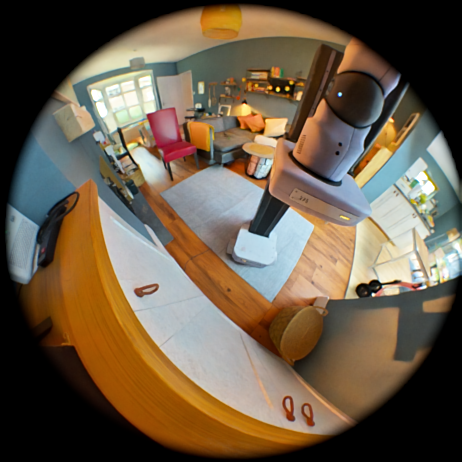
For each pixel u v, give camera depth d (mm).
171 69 1697
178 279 590
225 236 1170
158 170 1718
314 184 186
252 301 893
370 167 1044
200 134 1341
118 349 64
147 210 1255
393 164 734
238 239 898
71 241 113
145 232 841
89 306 78
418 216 753
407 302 188
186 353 145
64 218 132
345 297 917
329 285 989
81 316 66
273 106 1728
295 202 234
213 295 893
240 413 54
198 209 1325
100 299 87
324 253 1183
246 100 1925
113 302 94
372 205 1481
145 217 1202
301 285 985
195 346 196
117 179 1003
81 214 144
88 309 75
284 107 1619
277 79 1217
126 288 160
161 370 69
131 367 57
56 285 68
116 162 1202
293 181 201
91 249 116
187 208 1319
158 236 1101
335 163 162
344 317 513
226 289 929
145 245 499
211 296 887
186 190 1476
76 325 56
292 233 1273
